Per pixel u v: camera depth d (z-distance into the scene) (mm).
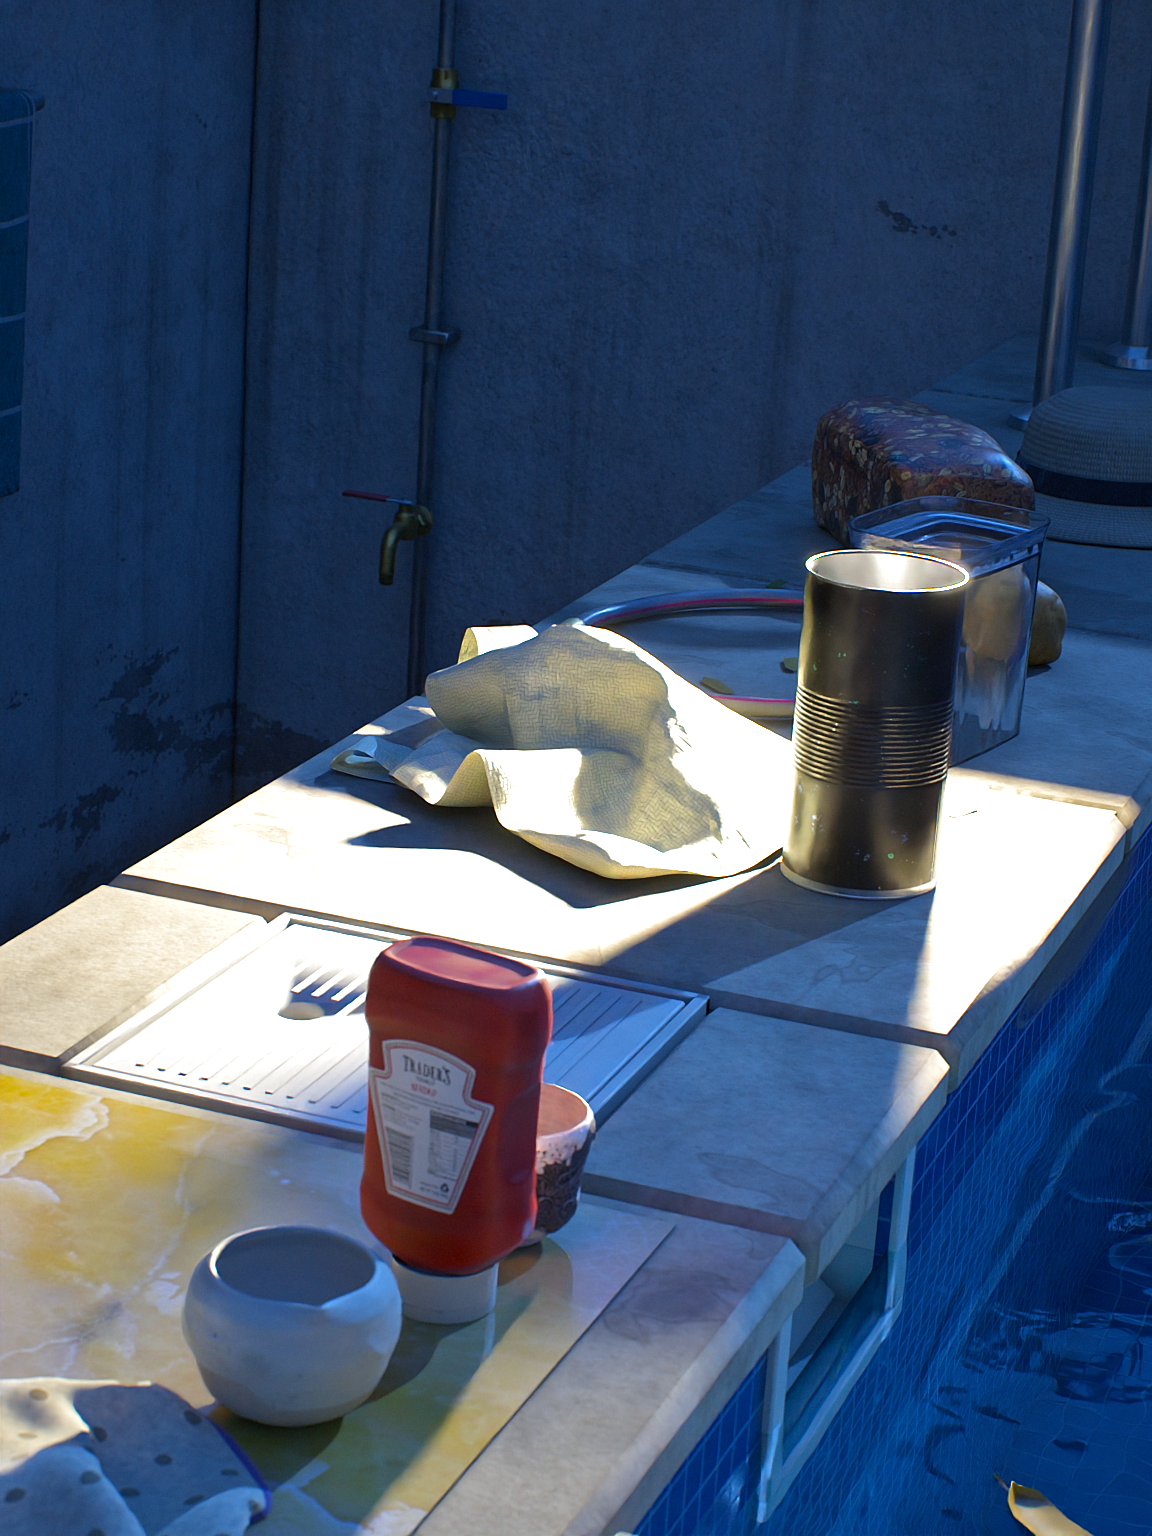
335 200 4433
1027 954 2005
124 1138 1648
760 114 4193
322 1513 1317
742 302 4266
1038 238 4105
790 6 4142
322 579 4591
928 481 2797
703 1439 1544
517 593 4490
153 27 4160
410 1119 1458
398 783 2206
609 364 4354
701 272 4275
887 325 4204
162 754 4523
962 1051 1859
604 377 4362
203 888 2007
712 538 2959
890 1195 1846
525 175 4328
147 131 4190
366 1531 1306
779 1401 1651
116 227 4155
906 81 4114
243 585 4638
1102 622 2759
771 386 4282
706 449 4337
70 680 4240
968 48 4074
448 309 4416
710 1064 1793
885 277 4188
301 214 4456
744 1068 1791
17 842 4178
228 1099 1705
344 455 4528
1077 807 2282
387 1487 1340
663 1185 1640
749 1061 1801
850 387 4243
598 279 4329
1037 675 2591
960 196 4127
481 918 1987
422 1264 1471
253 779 4713
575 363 4371
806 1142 1701
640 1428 1403
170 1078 1730
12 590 4061
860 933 2003
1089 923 2297
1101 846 2204
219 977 1871
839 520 2948
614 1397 1428
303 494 4566
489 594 4505
